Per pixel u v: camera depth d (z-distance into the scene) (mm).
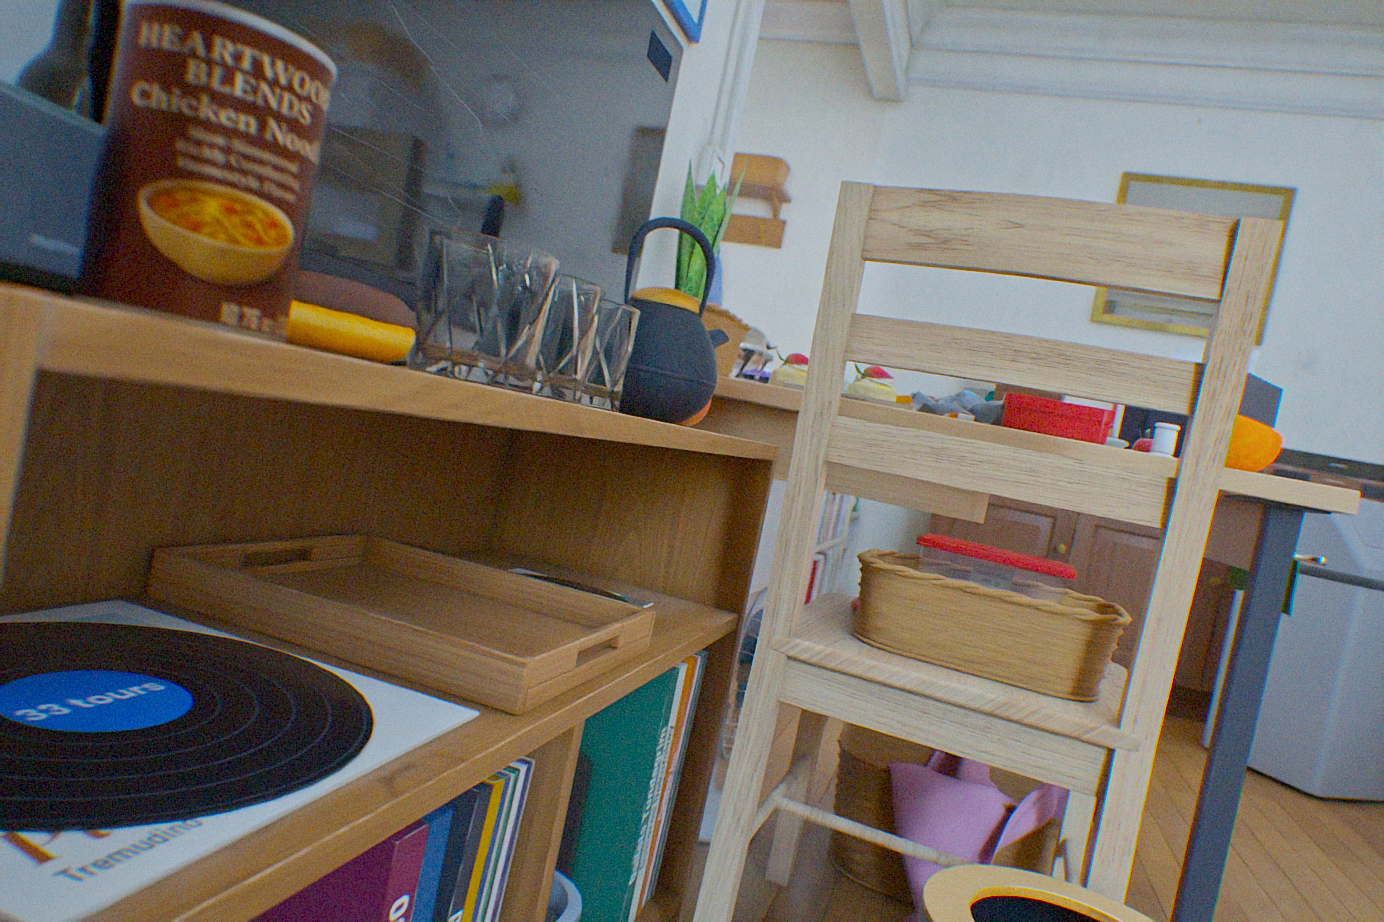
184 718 511
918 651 1030
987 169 3921
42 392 636
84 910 335
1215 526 1378
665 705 1033
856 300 989
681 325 937
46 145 343
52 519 661
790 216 4175
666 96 1162
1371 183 3495
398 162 704
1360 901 1828
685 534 1195
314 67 355
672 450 1204
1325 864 2006
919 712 971
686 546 1194
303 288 445
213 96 330
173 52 327
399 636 666
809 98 4165
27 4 602
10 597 643
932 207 934
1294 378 3552
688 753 1184
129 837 387
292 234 363
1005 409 1208
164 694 538
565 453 1250
